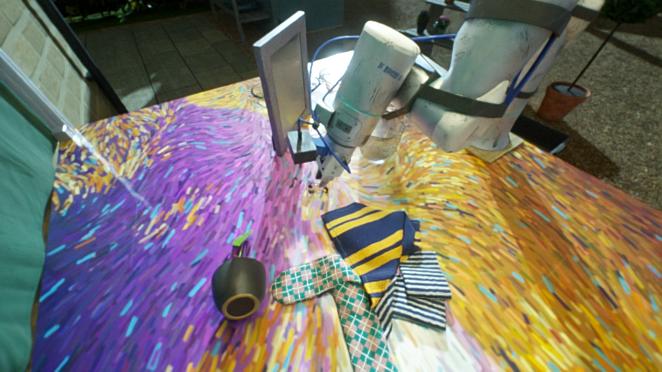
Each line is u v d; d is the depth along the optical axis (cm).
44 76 119.7
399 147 79.8
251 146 80.7
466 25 34.2
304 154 47.1
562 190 67.1
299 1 359.6
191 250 56.1
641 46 346.0
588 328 45.1
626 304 47.8
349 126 44.4
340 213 62.0
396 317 46.6
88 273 52.8
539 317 46.4
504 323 45.8
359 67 39.1
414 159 75.9
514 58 32.1
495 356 42.4
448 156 76.7
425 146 80.0
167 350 43.4
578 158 193.3
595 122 225.0
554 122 225.4
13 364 40.3
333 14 399.3
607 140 207.7
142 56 335.6
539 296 48.9
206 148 80.2
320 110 45.2
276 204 64.7
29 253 52.1
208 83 281.6
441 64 312.4
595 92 261.7
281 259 54.5
